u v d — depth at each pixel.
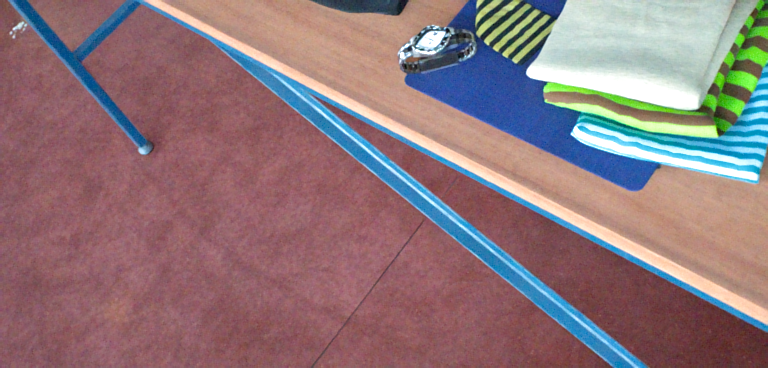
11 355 2.043
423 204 1.069
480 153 0.779
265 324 1.918
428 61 0.851
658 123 0.715
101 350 1.988
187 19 1.004
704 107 0.716
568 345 1.719
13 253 2.221
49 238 2.220
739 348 1.635
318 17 0.933
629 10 0.780
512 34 0.844
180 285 2.035
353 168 2.103
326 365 1.825
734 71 0.738
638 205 0.710
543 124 0.777
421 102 0.830
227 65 2.419
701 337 1.664
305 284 1.951
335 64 0.887
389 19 0.904
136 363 1.945
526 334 1.754
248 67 1.070
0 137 2.481
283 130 2.231
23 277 2.168
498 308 1.800
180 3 1.004
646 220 0.701
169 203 2.187
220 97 2.355
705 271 0.665
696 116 0.699
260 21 0.953
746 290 0.649
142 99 2.426
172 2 1.008
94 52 2.591
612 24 0.778
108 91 2.479
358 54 0.887
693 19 0.750
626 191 0.720
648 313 1.716
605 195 0.723
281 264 1.997
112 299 2.062
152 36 2.567
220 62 2.433
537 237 1.871
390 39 0.888
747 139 0.698
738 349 1.635
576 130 0.744
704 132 0.694
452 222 1.070
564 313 1.068
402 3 0.909
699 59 0.723
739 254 0.666
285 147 2.196
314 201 2.076
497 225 1.913
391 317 1.850
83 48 1.962
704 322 1.679
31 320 2.086
